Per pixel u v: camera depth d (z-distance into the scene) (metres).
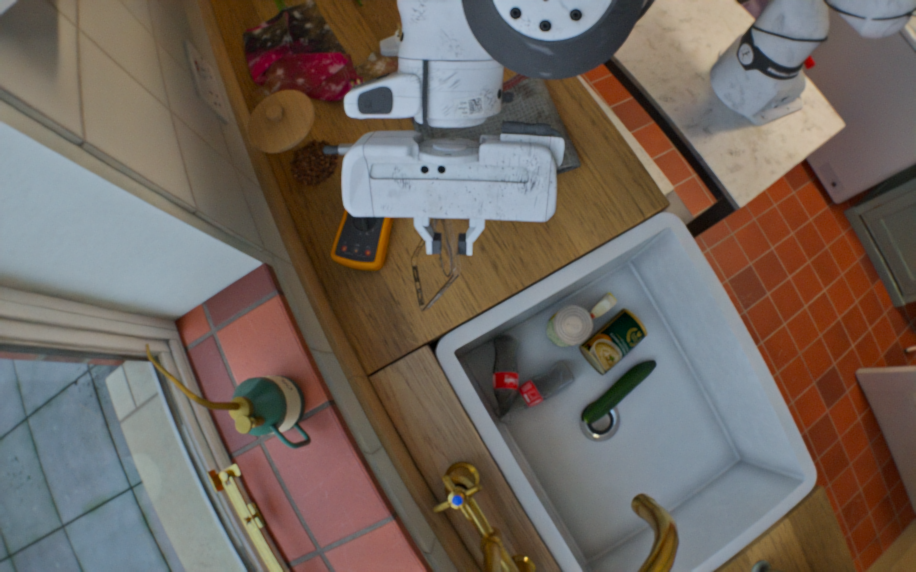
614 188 0.704
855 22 0.397
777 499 0.626
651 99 0.715
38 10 0.199
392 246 0.685
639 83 0.716
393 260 0.681
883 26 0.369
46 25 0.206
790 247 1.632
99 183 0.247
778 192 1.679
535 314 0.895
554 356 0.886
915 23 0.897
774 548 0.589
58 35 0.219
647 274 0.873
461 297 0.670
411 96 0.306
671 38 0.737
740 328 0.670
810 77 1.414
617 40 0.198
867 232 1.581
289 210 0.698
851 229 1.651
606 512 0.825
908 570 1.340
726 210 0.710
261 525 0.435
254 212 0.550
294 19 0.769
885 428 1.443
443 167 0.366
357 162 0.353
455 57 0.285
